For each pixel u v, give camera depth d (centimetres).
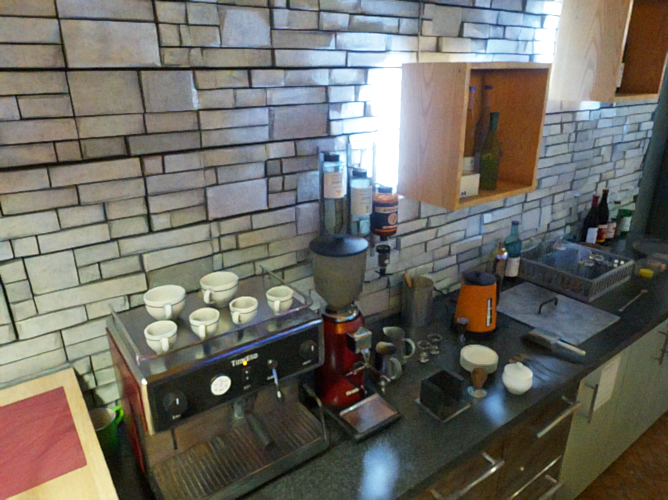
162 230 129.0
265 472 109.2
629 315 190.8
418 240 189.7
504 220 223.2
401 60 159.4
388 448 124.8
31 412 106.2
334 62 144.4
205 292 109.6
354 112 154.3
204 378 95.4
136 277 125.6
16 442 97.6
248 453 111.9
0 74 98.2
